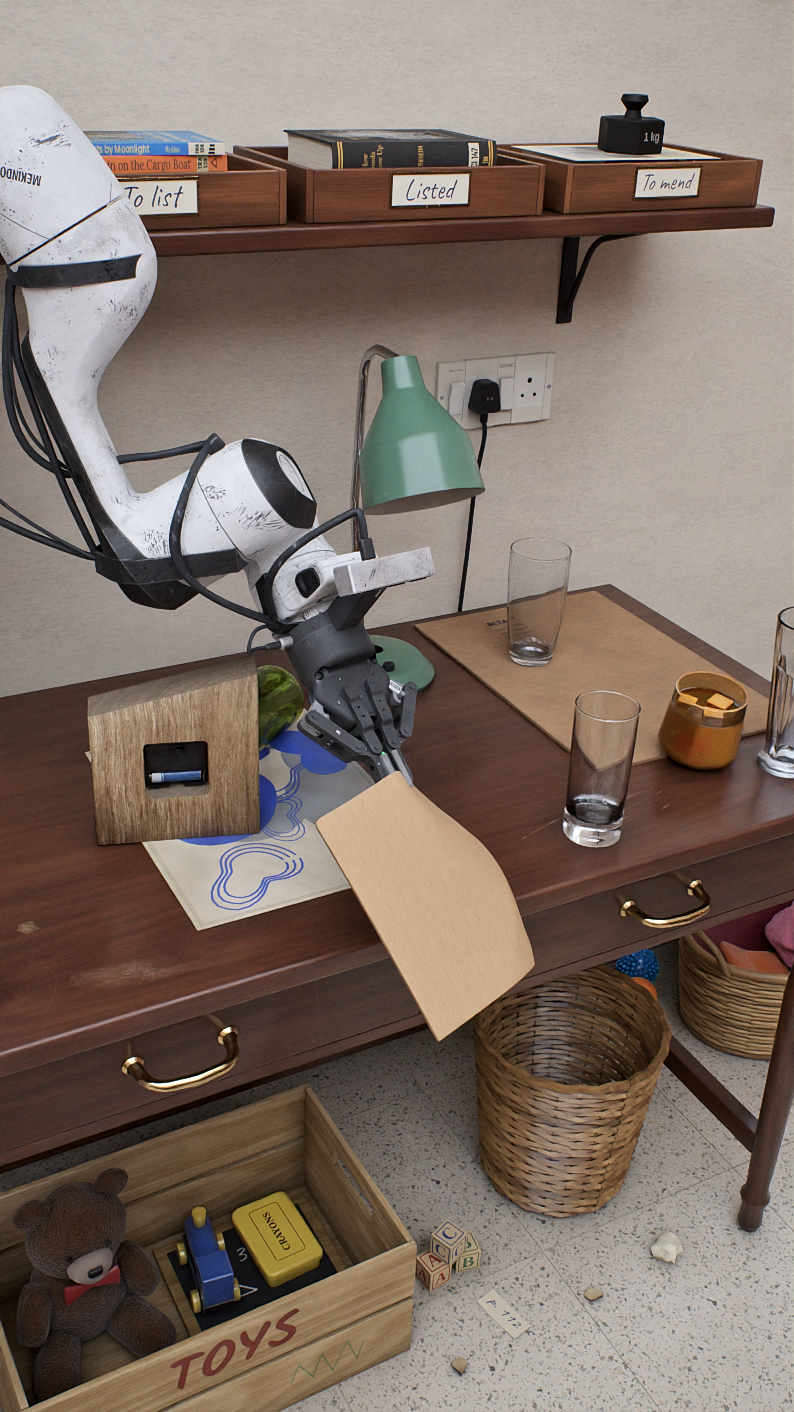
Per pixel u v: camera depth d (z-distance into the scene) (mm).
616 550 1967
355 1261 1774
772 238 1852
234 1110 1774
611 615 1852
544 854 1339
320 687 1197
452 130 1561
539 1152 1808
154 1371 1459
